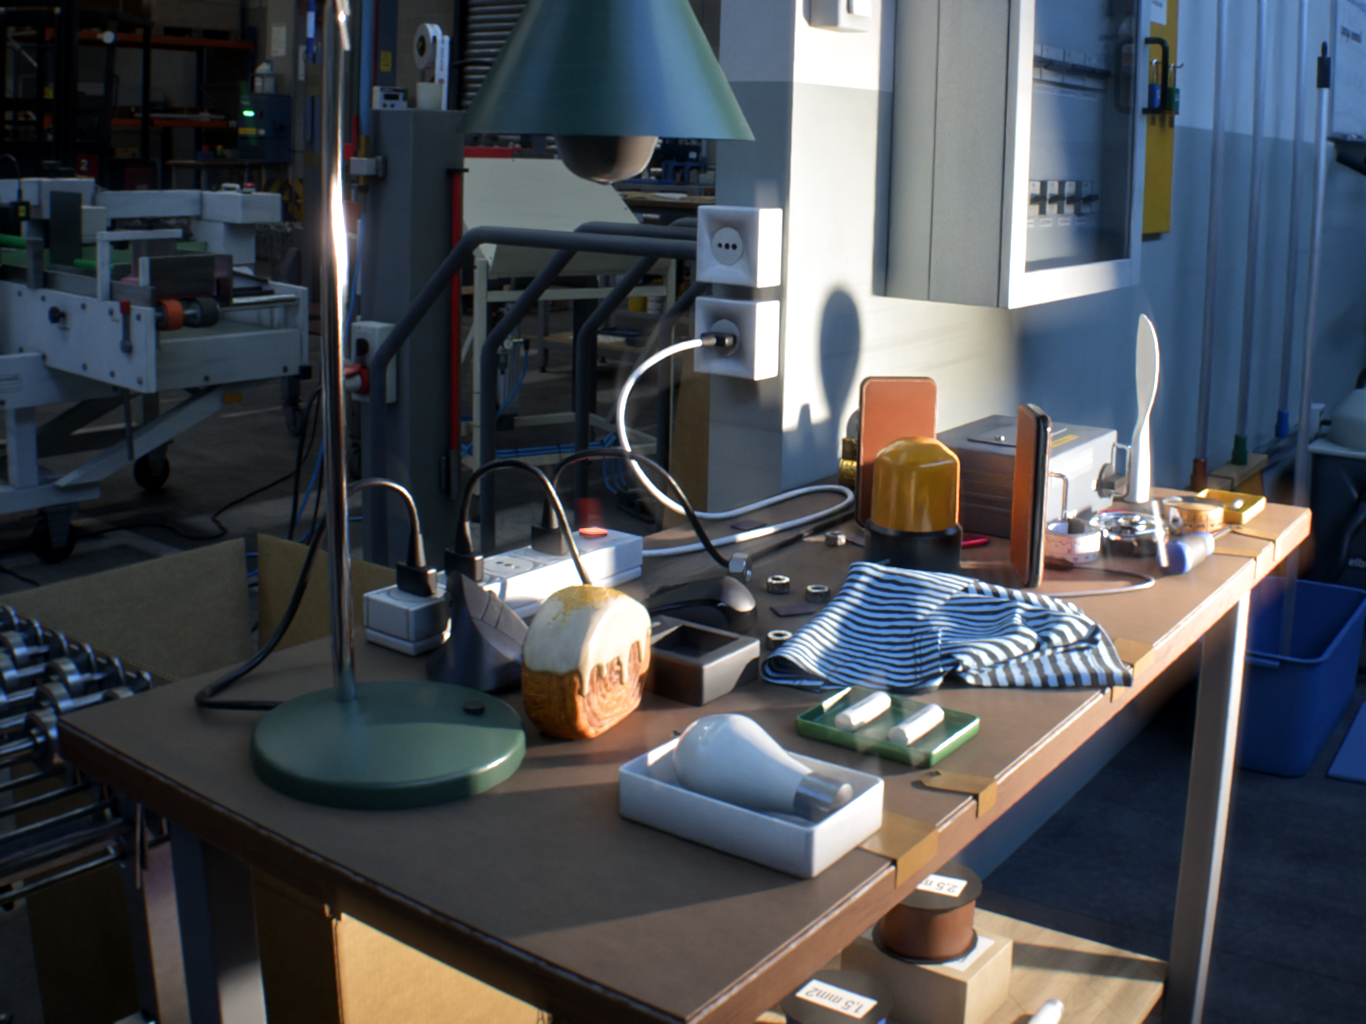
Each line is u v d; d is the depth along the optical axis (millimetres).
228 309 3855
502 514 4354
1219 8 2720
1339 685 2766
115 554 3687
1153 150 2534
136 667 1381
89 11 10473
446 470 3525
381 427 2081
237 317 4234
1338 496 3464
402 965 1356
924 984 1487
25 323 3446
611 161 721
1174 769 2625
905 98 1741
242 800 777
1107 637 1122
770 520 1474
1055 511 1431
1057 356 2263
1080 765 2527
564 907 688
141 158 11487
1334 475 3466
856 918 720
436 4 14393
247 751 845
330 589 872
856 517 1440
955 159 1711
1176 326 2779
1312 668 2545
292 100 12908
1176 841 2327
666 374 2665
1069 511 1464
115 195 4159
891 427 1431
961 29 1696
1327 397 4085
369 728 834
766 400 1606
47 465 4630
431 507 3503
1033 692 1009
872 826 780
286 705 879
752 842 743
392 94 10413
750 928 677
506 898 693
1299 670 2548
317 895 725
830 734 907
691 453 2636
